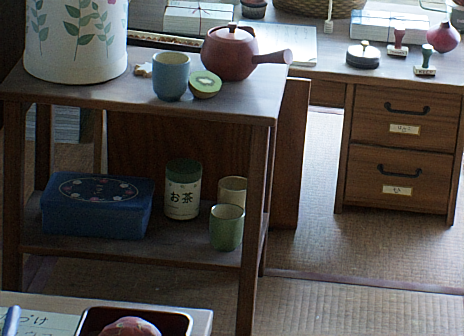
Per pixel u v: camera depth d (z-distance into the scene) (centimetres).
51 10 231.9
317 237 286.5
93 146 317.8
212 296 260.7
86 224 247.2
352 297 265.1
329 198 304.1
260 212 238.9
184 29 295.2
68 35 233.0
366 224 294.0
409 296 267.4
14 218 241.1
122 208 246.0
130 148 270.8
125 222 247.2
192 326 126.1
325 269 274.2
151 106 231.7
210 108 232.5
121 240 248.2
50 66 235.5
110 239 248.1
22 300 127.7
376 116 288.5
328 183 311.2
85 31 233.3
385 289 269.1
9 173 238.1
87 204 246.3
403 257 281.8
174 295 259.8
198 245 249.0
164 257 243.8
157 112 231.8
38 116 258.1
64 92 233.2
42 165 261.6
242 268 242.9
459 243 289.9
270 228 287.7
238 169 273.3
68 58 234.5
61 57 234.4
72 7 231.2
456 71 290.3
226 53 240.9
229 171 273.7
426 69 285.6
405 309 262.8
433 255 283.9
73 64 234.9
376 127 289.4
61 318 124.8
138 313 122.7
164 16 294.1
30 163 306.6
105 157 299.4
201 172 256.4
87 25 233.0
